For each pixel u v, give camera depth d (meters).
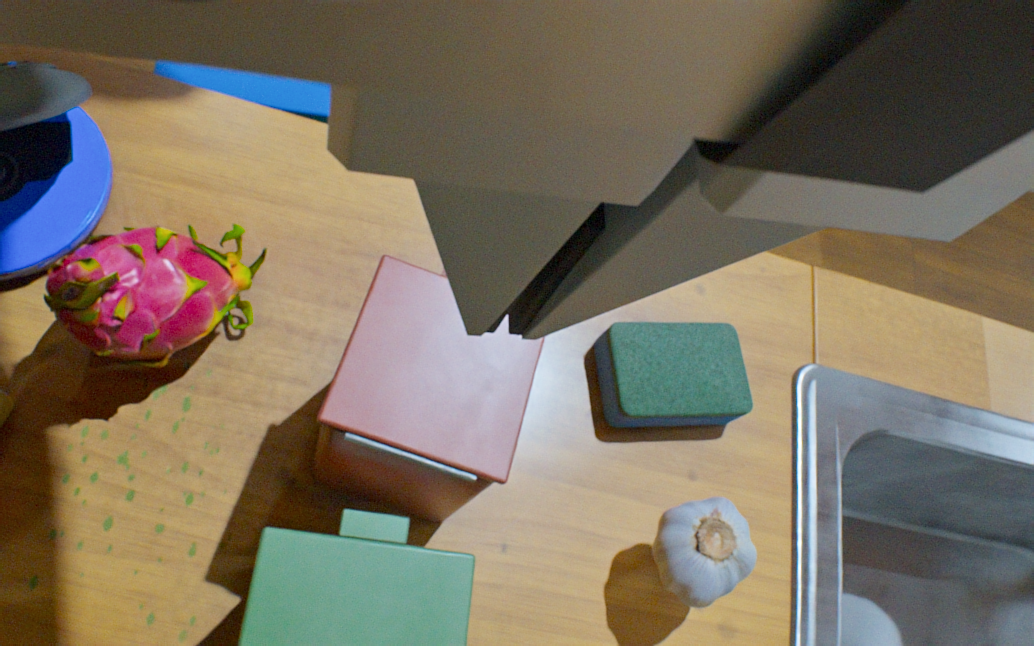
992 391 0.613
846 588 0.701
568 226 0.070
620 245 0.076
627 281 0.085
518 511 0.481
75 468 0.428
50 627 0.395
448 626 0.312
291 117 0.549
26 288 0.459
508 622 0.454
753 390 0.557
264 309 0.490
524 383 0.361
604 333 0.520
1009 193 0.056
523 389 0.360
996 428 0.596
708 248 0.076
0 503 0.411
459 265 0.080
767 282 0.598
